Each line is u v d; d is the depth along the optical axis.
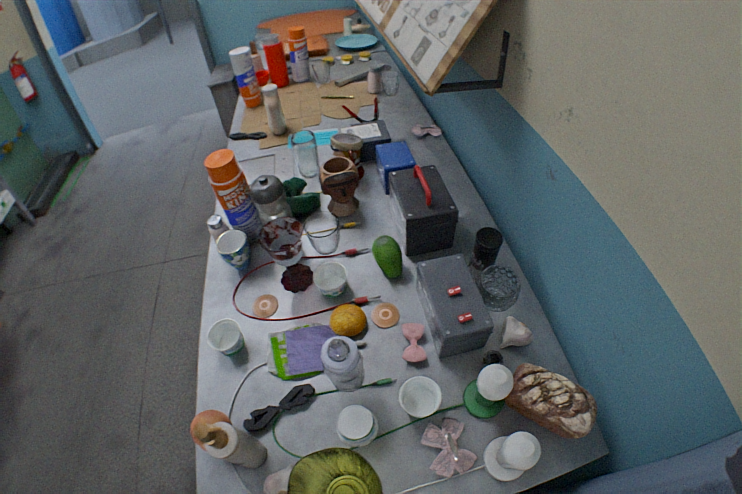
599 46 0.439
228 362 0.686
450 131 1.172
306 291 0.800
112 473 1.116
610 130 0.468
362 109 1.338
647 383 0.455
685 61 0.306
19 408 1.243
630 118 0.422
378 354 0.694
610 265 0.526
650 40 0.346
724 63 0.257
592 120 0.502
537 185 0.714
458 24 0.667
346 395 0.640
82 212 2.257
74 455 1.139
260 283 0.818
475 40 0.829
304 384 0.640
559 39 0.523
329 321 0.748
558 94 0.571
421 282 0.715
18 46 1.912
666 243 0.400
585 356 0.625
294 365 0.663
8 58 1.934
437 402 0.594
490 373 0.534
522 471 0.515
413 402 0.621
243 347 0.709
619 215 0.487
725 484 0.208
